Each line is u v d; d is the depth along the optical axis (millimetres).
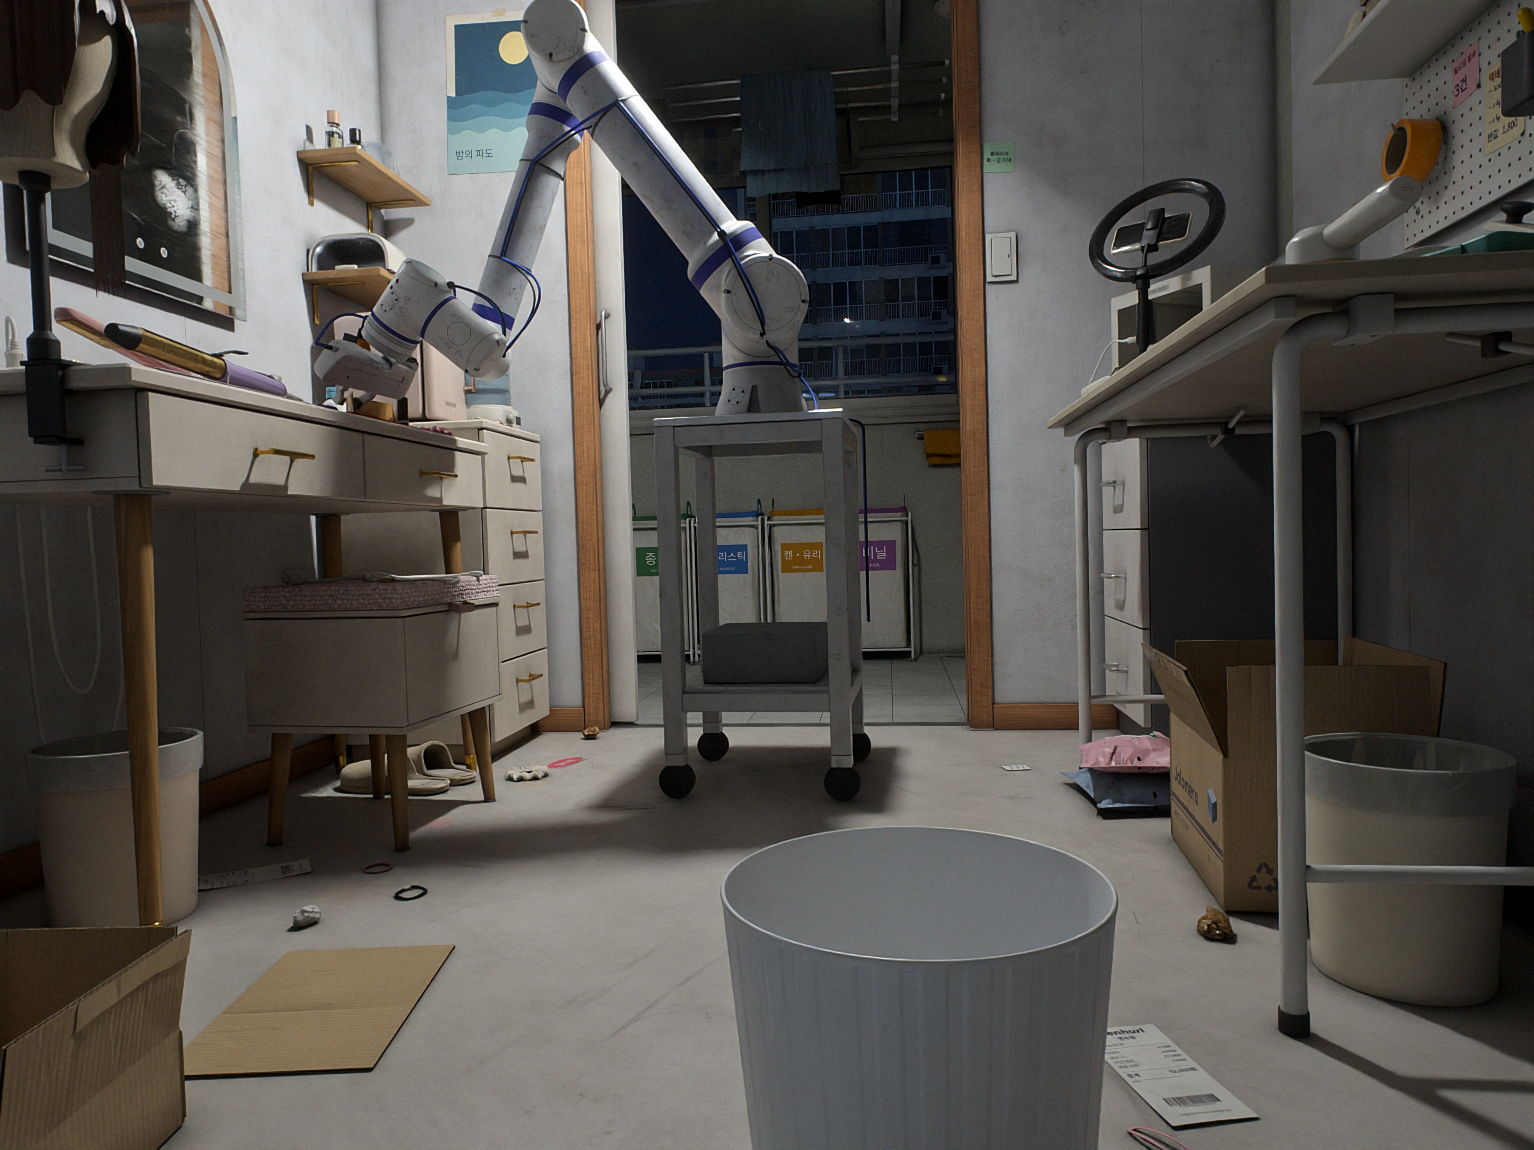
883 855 790
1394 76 1801
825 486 1915
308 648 1716
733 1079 955
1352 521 2112
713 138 3762
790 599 4101
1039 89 2535
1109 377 1547
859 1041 557
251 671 1741
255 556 2162
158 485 1256
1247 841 1313
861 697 2254
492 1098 934
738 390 2045
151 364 1447
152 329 1874
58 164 1177
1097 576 2561
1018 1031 552
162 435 1264
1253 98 2472
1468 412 1683
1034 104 2537
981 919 768
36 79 1121
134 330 1285
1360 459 2070
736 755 2385
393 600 1677
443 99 2730
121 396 1243
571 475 2724
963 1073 549
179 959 884
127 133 1285
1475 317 958
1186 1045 993
